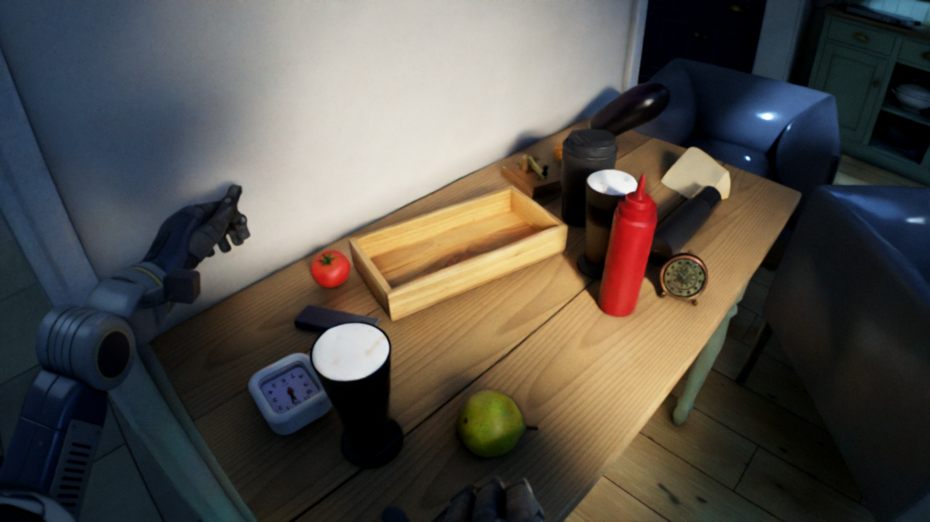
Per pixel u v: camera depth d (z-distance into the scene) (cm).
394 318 69.2
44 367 35.2
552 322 69.3
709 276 76.6
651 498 123.3
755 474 126.0
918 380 76.5
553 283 76.1
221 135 65.2
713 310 70.3
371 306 72.3
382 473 50.9
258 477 49.8
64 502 31.5
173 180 62.5
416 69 85.4
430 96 90.3
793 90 178.0
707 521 116.3
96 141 53.0
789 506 116.6
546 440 54.1
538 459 52.1
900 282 84.0
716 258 80.4
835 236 104.6
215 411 56.6
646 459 133.2
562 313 70.7
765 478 124.6
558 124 124.5
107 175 55.6
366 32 75.2
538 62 108.9
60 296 54.5
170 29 54.5
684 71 194.5
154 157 59.4
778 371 156.0
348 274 74.9
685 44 355.7
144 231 61.9
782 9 282.3
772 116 179.1
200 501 84.7
